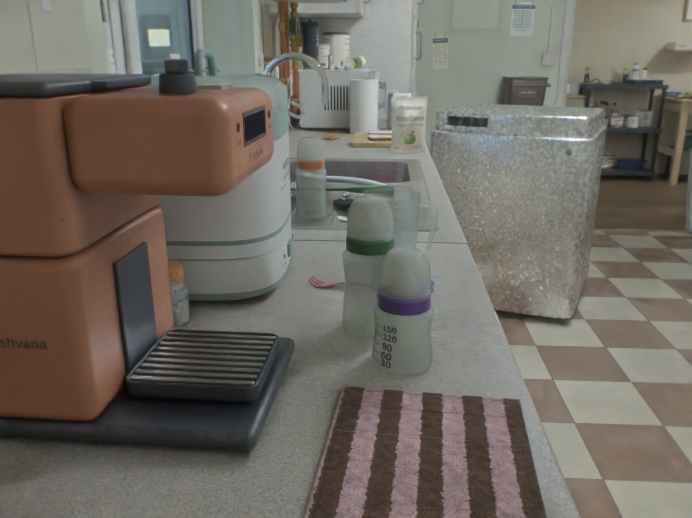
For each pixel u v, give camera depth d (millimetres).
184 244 816
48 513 465
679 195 5666
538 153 2740
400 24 3076
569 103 5999
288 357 670
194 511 467
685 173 6156
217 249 818
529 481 494
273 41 2353
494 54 4161
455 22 4113
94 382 531
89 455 532
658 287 3427
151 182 472
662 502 1780
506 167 2814
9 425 544
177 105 455
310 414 594
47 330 508
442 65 4202
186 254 821
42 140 458
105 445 546
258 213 822
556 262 2857
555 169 2735
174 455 533
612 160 6390
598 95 6398
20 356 518
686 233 4462
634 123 6156
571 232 2797
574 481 1870
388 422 574
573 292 2896
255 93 562
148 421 543
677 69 6271
